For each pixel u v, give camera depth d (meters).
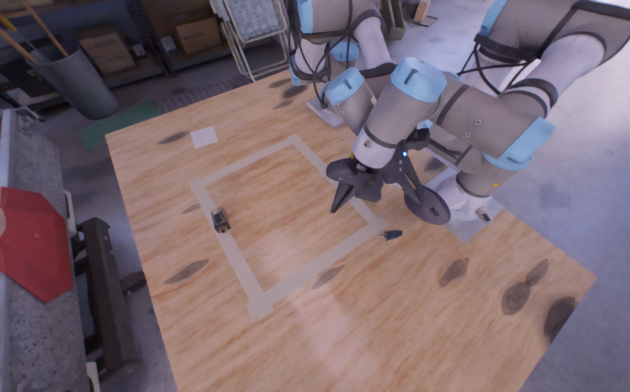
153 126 0.839
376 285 0.530
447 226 0.601
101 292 0.949
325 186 0.688
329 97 0.367
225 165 0.734
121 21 2.445
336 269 0.550
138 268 1.316
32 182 0.761
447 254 0.572
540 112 0.281
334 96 0.358
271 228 0.610
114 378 0.845
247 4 2.117
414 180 0.500
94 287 0.960
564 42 0.316
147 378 1.039
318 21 0.486
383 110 0.294
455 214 0.599
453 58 2.696
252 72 2.471
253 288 0.525
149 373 1.049
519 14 0.352
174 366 0.445
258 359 0.451
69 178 1.680
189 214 0.633
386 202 0.657
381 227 0.612
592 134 1.963
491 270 0.550
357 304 0.507
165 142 0.792
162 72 2.379
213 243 0.586
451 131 0.330
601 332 1.145
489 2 3.737
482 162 0.493
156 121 0.854
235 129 0.831
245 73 2.354
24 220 0.642
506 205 1.560
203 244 0.585
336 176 0.394
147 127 0.835
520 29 0.358
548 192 1.622
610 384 1.032
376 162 0.343
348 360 0.451
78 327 0.626
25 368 0.463
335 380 0.434
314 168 0.728
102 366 0.863
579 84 2.394
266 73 2.465
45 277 0.606
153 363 1.070
